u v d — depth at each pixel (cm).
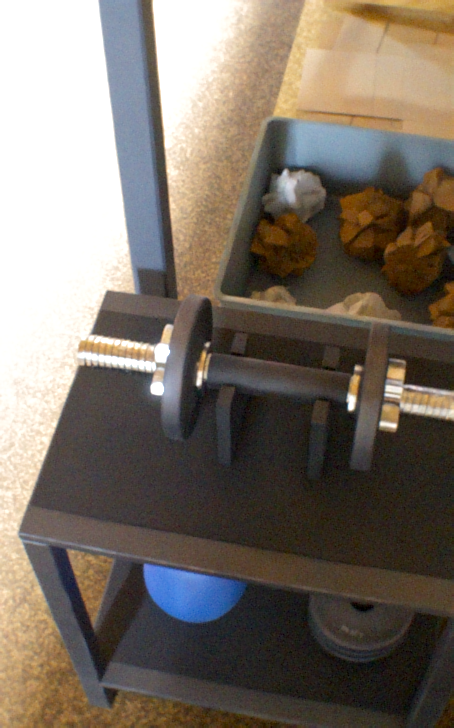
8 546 139.4
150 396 96.4
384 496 89.2
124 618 121.9
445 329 118.0
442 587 83.8
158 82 94.6
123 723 123.7
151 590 117.1
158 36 212.1
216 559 86.1
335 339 100.4
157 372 86.1
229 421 85.9
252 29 212.8
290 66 170.6
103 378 97.8
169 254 111.6
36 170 186.7
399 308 136.6
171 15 216.9
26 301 166.9
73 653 110.4
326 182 148.2
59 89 201.6
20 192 183.1
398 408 83.2
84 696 126.0
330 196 149.8
